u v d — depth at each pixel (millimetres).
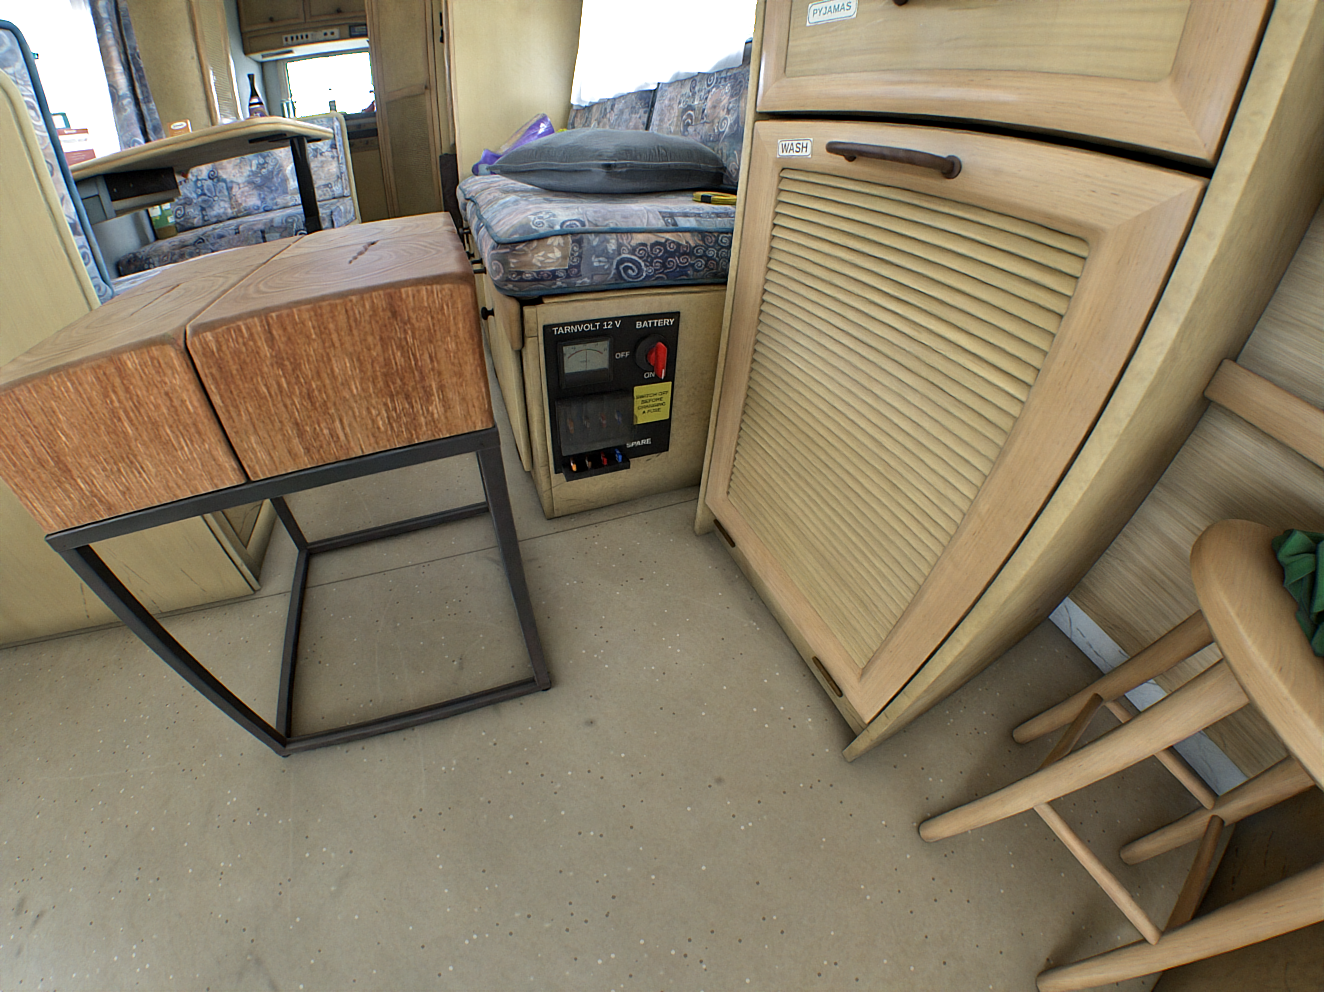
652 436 745
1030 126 183
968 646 313
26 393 151
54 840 264
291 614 557
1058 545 257
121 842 291
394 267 256
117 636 488
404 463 291
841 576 447
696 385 723
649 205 632
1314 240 219
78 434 177
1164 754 286
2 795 272
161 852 299
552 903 345
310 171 1021
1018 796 290
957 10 192
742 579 687
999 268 238
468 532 739
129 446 198
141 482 212
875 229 321
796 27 312
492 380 1169
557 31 1592
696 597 658
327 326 223
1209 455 365
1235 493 340
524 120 1794
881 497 380
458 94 1622
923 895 338
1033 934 286
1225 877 255
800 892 355
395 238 349
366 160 2548
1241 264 150
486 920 326
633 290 623
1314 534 167
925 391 314
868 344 357
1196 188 121
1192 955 146
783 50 333
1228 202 110
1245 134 95
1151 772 391
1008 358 248
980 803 328
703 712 518
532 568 687
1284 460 285
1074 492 214
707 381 727
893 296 325
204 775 377
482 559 695
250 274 285
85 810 301
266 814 364
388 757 443
